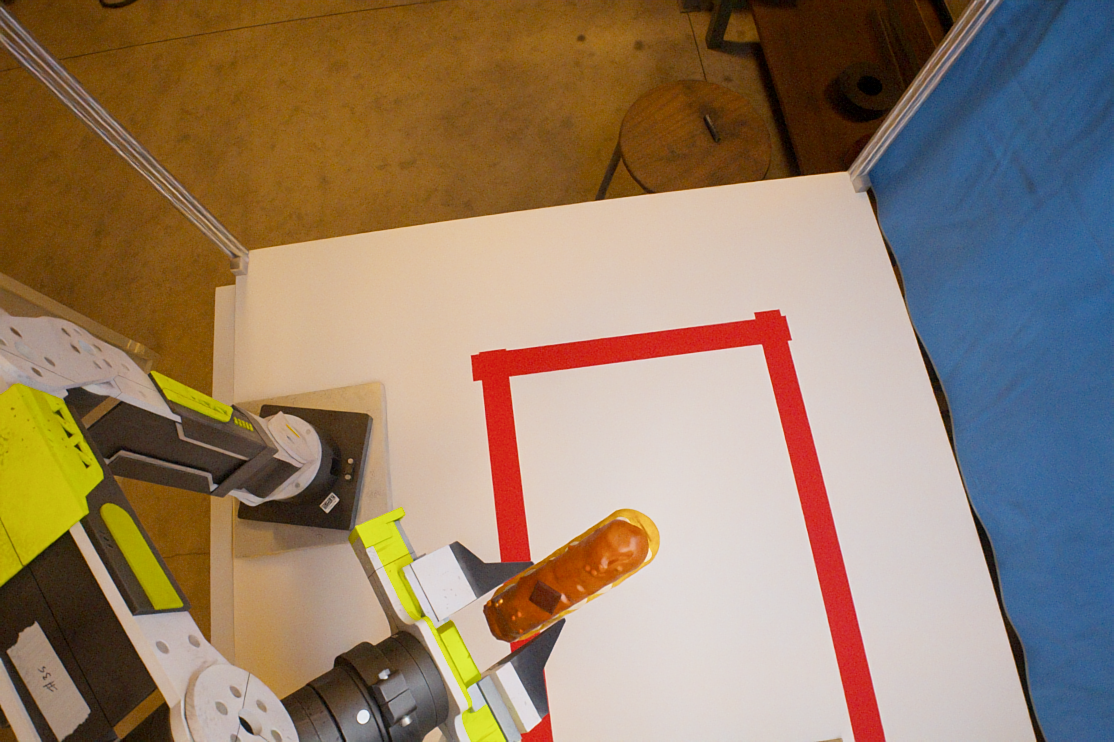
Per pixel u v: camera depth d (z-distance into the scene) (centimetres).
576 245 79.9
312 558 68.7
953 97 64.1
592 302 77.6
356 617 66.9
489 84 197.4
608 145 190.4
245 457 48.6
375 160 189.1
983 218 62.3
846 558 68.6
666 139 117.5
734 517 70.0
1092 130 47.9
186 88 198.3
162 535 156.4
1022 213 56.5
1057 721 60.5
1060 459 56.2
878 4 179.9
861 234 80.4
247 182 187.2
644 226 80.7
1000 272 60.7
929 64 63.2
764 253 79.6
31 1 212.1
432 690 29.7
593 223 80.9
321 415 70.1
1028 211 55.8
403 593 33.2
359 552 34.2
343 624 66.7
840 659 65.5
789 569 68.3
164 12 208.6
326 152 190.1
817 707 64.2
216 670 21.8
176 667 20.7
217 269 178.5
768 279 78.5
